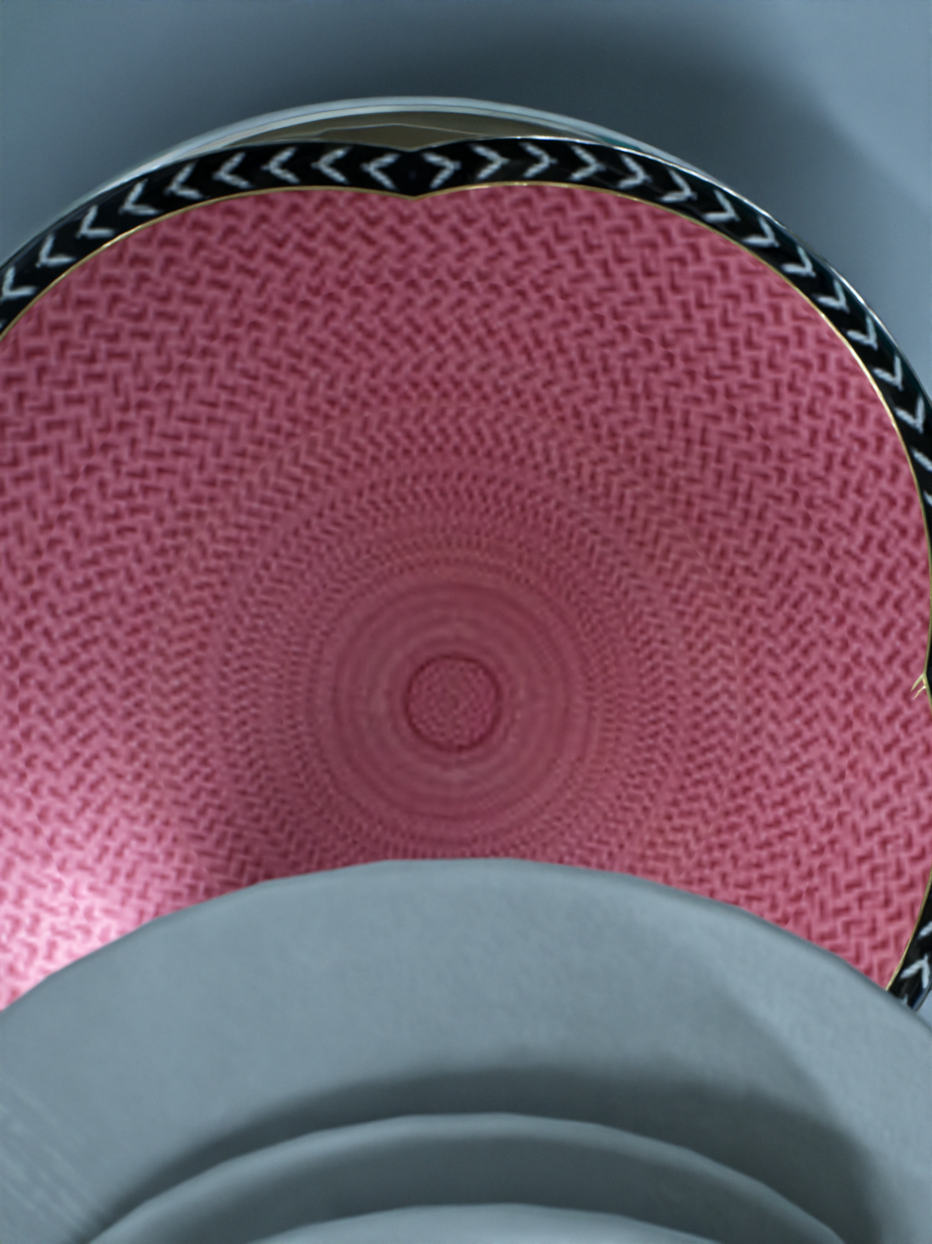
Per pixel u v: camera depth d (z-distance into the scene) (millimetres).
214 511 149
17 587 148
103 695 149
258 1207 96
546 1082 100
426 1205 96
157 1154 100
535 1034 100
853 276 184
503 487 151
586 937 100
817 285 155
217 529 149
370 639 150
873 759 158
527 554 151
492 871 99
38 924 150
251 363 149
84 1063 100
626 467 153
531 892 99
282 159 149
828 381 156
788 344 155
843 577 157
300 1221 96
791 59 182
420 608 150
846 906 159
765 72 182
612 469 152
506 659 151
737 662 155
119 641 149
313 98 176
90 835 150
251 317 149
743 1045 102
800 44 182
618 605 153
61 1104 101
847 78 183
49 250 148
